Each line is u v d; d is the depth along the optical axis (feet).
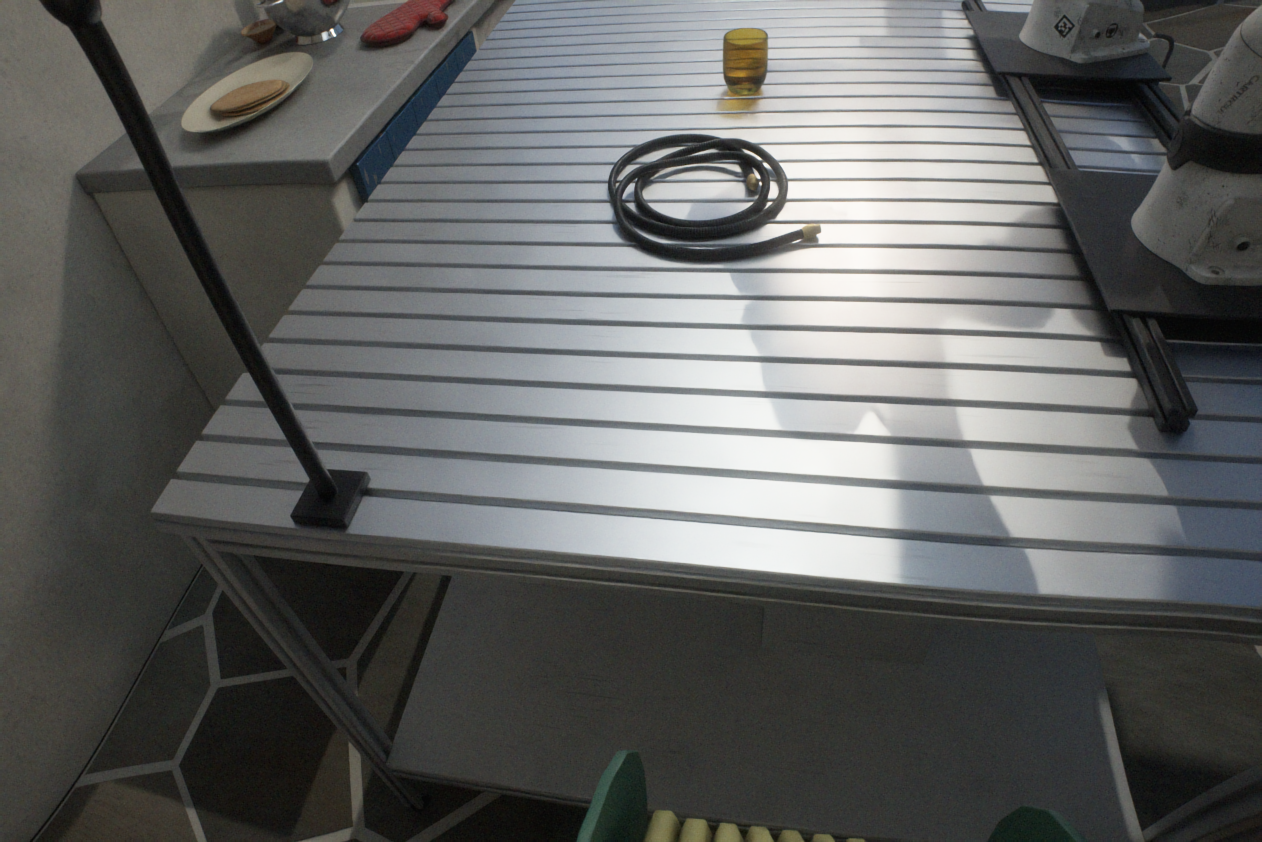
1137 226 2.732
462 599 4.559
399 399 2.693
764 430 2.416
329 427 2.628
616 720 3.952
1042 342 2.561
